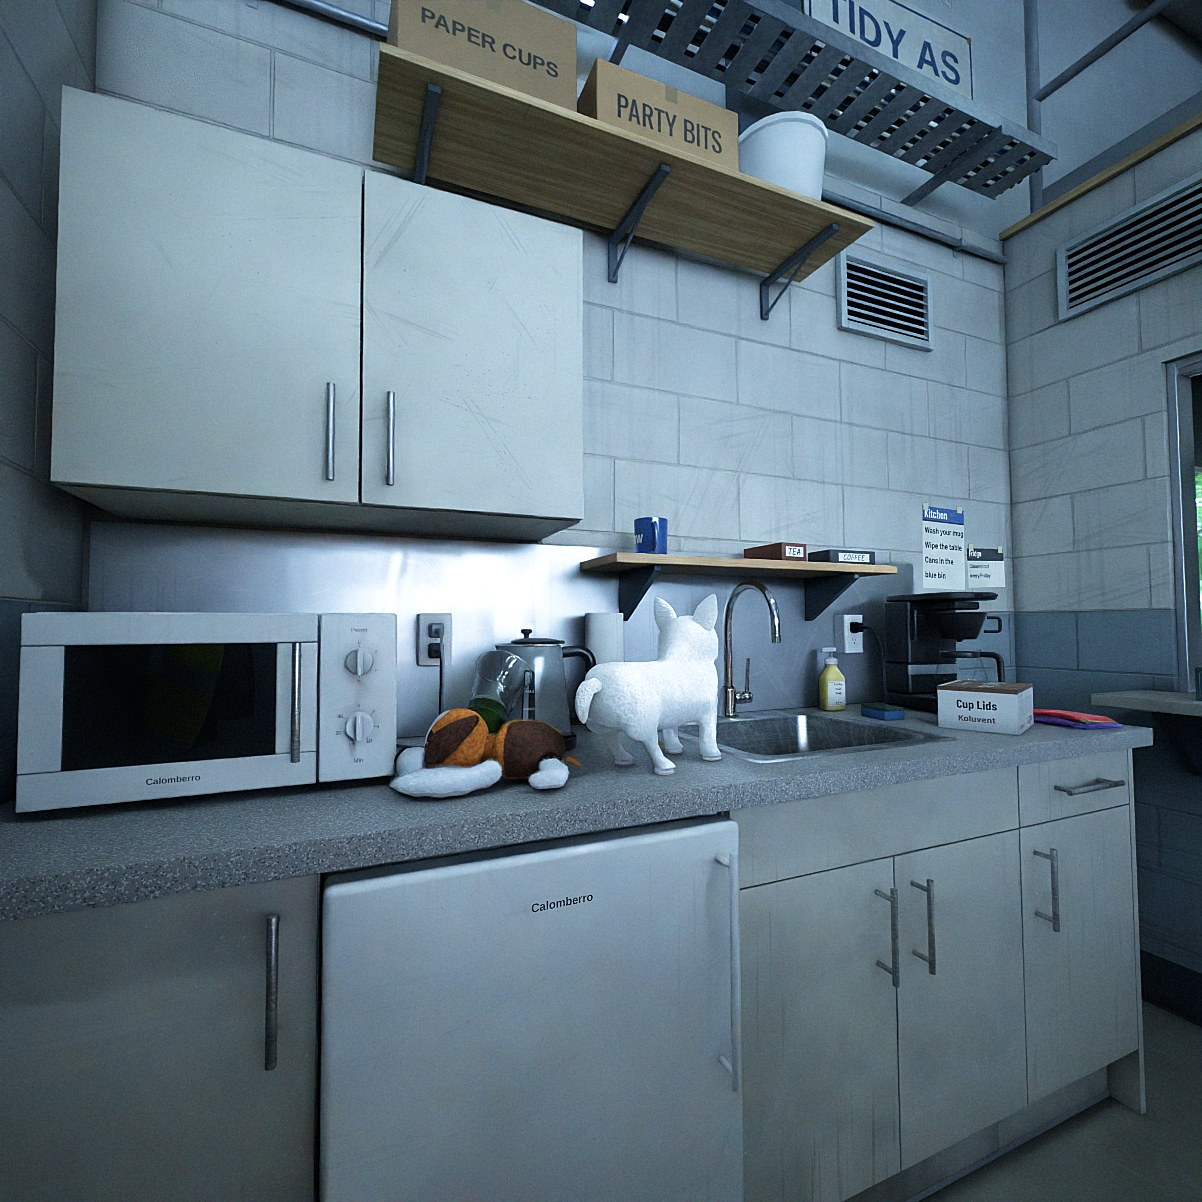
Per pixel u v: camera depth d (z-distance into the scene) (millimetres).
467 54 1170
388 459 1002
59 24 998
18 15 873
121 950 647
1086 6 2659
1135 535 1849
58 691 767
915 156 1929
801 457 1807
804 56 1593
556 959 800
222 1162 677
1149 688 1814
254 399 964
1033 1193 1201
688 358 1658
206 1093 673
